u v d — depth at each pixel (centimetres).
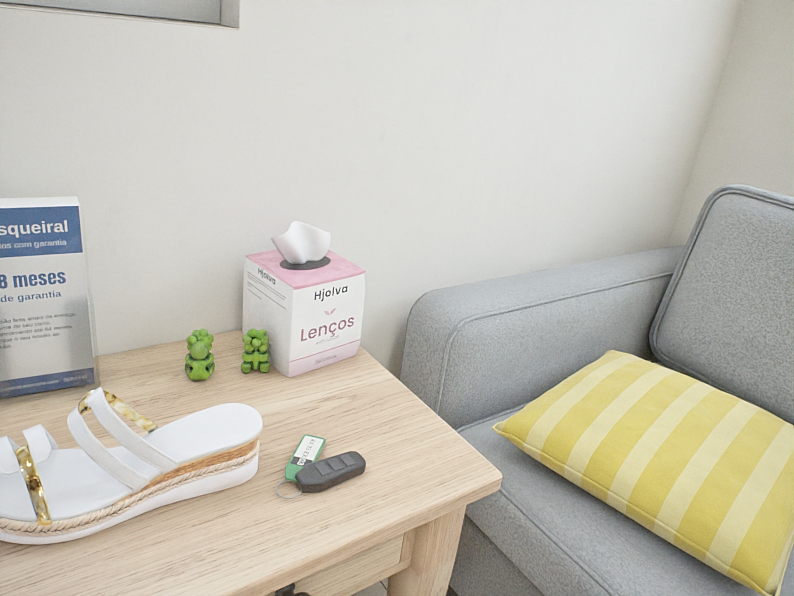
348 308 78.6
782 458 79.0
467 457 66.5
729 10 122.1
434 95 89.7
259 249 83.3
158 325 79.3
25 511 49.5
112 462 51.3
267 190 80.5
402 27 82.4
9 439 52.0
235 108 73.9
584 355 111.9
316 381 76.3
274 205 82.0
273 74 74.9
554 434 80.9
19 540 49.4
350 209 89.2
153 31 65.6
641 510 73.3
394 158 90.1
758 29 122.4
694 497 71.2
